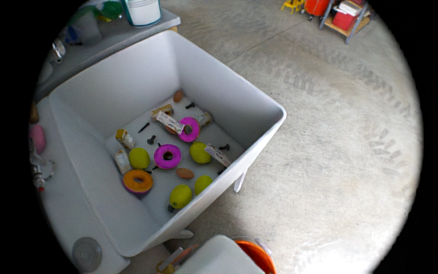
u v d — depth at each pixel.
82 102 0.552
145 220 0.500
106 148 0.698
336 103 1.636
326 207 1.152
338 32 2.384
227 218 1.097
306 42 2.146
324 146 1.391
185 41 0.589
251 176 1.241
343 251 1.010
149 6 0.535
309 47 2.091
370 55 2.154
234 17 2.367
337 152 1.369
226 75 0.538
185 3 2.565
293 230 1.075
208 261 0.262
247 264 0.267
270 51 1.986
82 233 0.284
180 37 0.596
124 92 0.654
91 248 0.267
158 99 0.805
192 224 1.070
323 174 1.271
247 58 1.894
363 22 2.479
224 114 0.689
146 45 0.597
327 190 1.211
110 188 0.447
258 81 1.721
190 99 0.846
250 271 0.260
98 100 0.593
